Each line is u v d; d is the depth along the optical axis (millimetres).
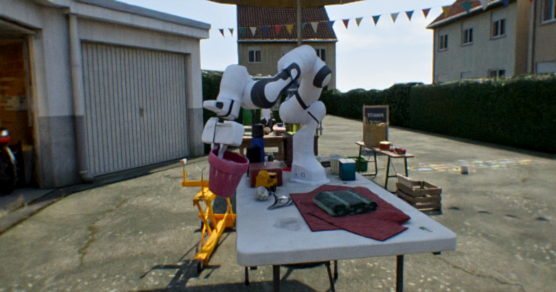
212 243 2924
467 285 2425
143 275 2658
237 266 2783
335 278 2563
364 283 2489
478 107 9698
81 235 3465
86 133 5954
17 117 5401
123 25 6316
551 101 7408
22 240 3365
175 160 7654
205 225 3042
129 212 4161
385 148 4967
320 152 8362
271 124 4780
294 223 1322
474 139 9980
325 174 1957
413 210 1438
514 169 6061
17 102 5463
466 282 2464
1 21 4394
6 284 2555
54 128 5337
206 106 1320
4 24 4481
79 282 2566
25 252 3094
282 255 1093
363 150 8335
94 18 5738
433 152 8021
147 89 7029
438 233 1193
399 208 1468
